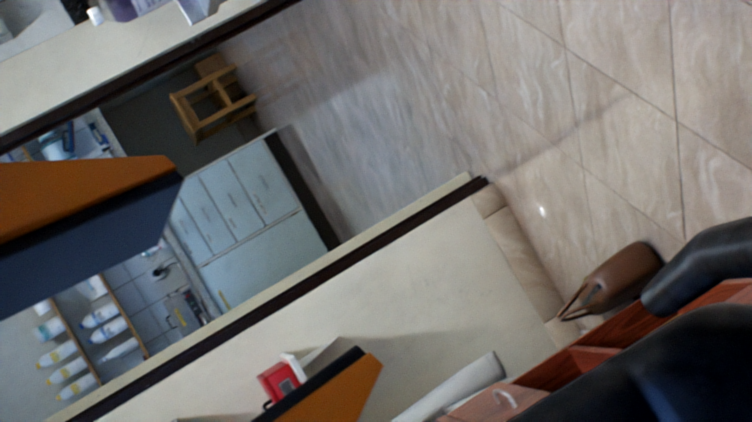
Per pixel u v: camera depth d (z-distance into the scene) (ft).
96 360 22.797
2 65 11.069
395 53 12.738
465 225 11.920
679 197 8.459
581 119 9.257
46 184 0.448
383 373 11.578
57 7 11.210
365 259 11.658
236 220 21.640
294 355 11.399
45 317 22.671
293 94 18.830
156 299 23.132
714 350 3.647
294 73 17.922
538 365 8.598
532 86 9.791
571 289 11.628
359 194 18.344
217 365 11.227
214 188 21.609
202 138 22.506
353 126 16.282
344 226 20.950
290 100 19.308
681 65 7.469
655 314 3.759
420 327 11.708
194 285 21.497
